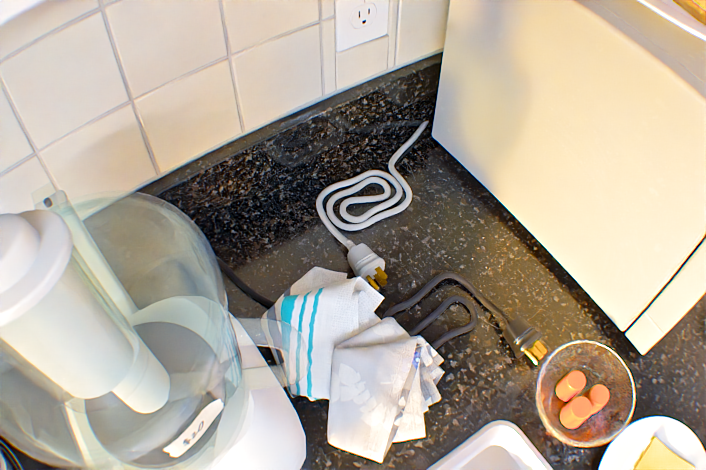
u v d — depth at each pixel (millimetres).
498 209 631
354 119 621
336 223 610
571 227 523
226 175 560
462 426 481
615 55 369
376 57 591
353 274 579
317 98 586
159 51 420
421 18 583
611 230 470
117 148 465
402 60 620
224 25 444
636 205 426
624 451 438
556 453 460
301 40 509
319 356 490
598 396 457
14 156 391
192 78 464
